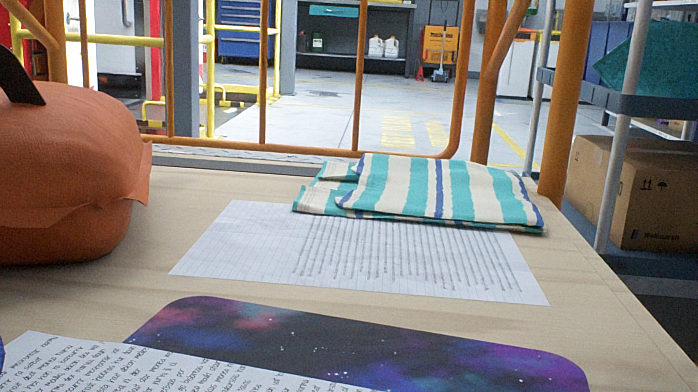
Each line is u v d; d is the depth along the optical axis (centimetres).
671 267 134.8
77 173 46.4
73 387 33.3
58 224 46.5
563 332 43.5
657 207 143.2
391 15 829.7
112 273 48.4
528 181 87.2
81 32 142.6
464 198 72.2
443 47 747.1
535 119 202.2
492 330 43.2
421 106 540.2
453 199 71.4
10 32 295.1
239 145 147.0
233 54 811.6
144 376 34.7
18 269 48.1
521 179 86.5
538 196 79.8
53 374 34.6
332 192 71.8
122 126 56.1
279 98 534.1
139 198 51.7
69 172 46.2
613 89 139.9
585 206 169.8
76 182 46.4
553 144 78.0
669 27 136.1
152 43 273.7
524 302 47.8
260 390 34.1
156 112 427.7
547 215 70.5
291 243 57.0
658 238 145.3
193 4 259.3
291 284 48.4
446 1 820.3
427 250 57.4
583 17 73.5
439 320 44.1
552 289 50.6
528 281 51.8
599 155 162.2
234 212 64.7
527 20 819.6
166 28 141.1
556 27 756.4
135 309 43.0
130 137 57.1
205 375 35.1
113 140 50.5
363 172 80.9
